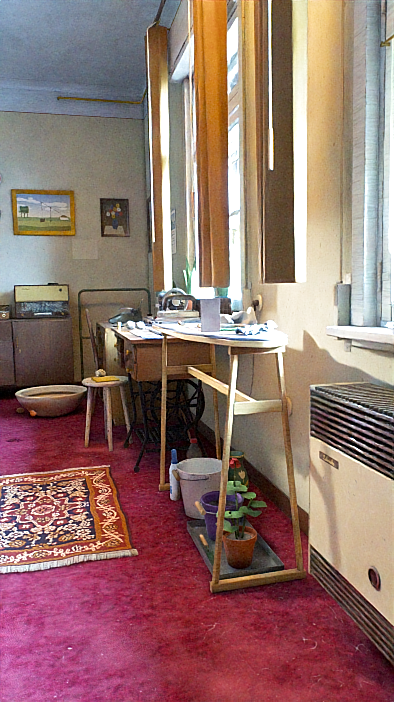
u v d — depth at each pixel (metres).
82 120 5.543
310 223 2.051
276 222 1.741
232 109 2.984
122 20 4.219
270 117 1.652
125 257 5.785
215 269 2.483
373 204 1.668
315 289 2.036
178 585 1.834
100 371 3.610
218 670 1.415
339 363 1.883
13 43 4.560
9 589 1.831
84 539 2.185
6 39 4.488
